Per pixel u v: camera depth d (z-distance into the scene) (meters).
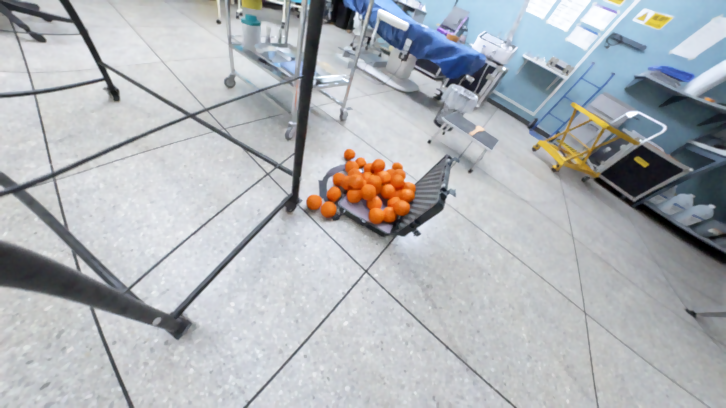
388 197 0.874
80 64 1.019
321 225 0.802
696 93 1.797
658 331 0.933
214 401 0.399
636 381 0.703
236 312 0.531
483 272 0.875
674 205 2.046
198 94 1.143
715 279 1.617
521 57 2.804
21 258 0.136
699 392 0.753
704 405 0.720
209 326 0.490
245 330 0.511
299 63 0.837
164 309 0.479
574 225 1.424
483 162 1.638
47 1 1.455
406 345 0.599
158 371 0.398
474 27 2.990
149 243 0.568
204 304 0.519
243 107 1.180
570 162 2.205
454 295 0.760
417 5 2.892
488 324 0.716
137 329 0.433
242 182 0.825
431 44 1.713
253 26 1.028
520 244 1.080
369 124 1.482
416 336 0.624
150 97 1.004
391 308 0.664
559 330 0.775
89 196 0.588
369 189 0.797
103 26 1.429
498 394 0.562
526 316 0.781
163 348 0.428
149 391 0.372
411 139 1.518
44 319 0.383
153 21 1.770
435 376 0.560
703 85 1.755
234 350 0.475
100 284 0.212
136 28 1.561
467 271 0.855
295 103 0.971
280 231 0.734
